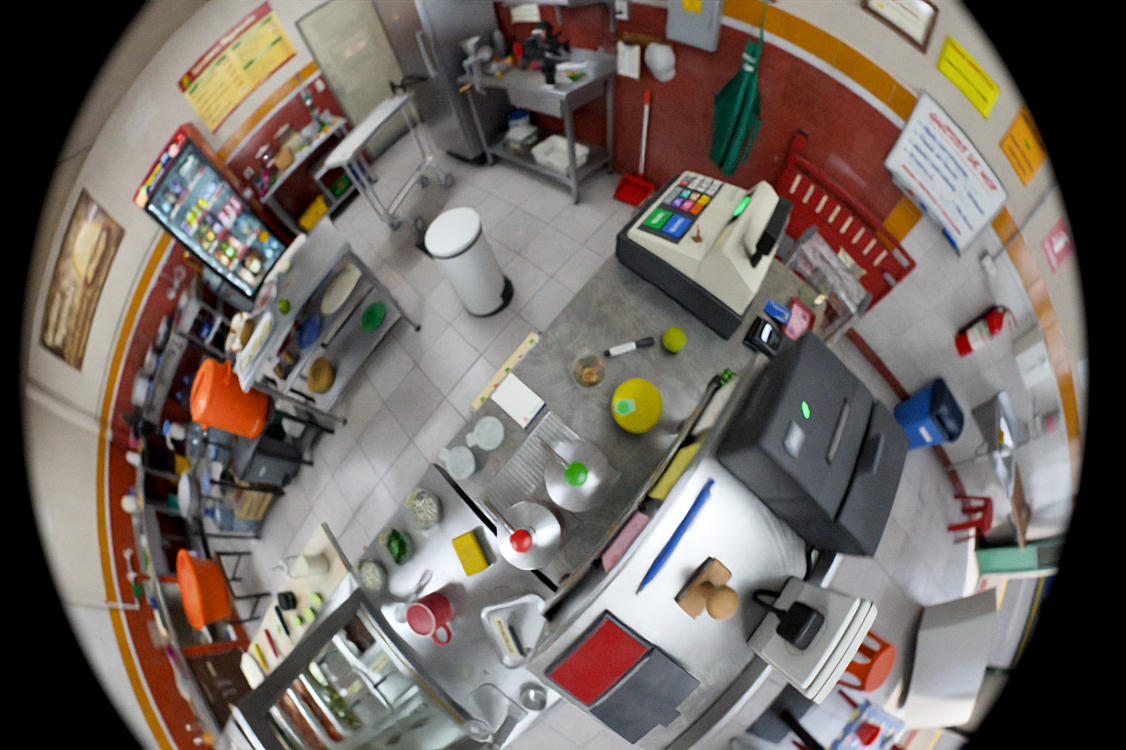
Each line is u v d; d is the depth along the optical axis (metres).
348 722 0.488
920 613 0.725
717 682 0.221
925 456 1.149
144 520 0.844
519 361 0.792
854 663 0.668
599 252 1.985
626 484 0.667
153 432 1.410
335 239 1.193
